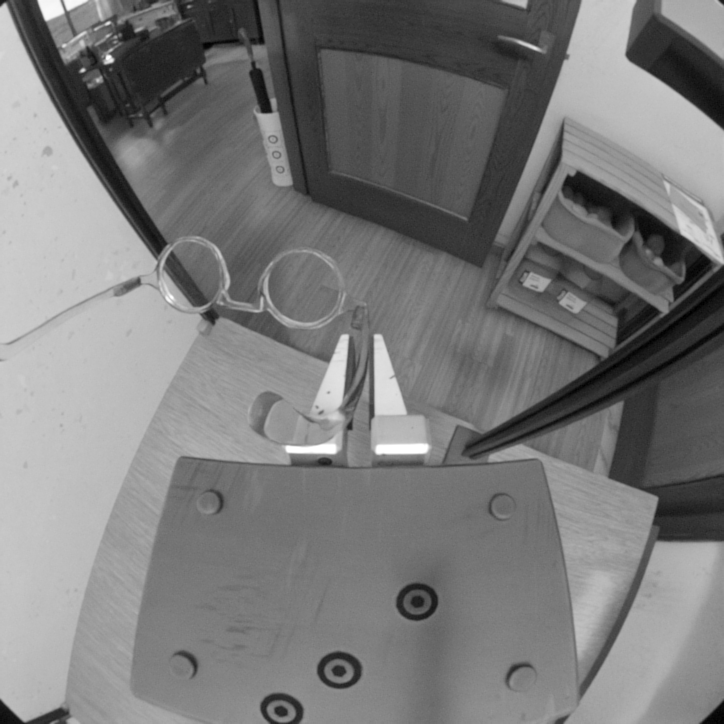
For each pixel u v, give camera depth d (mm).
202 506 71
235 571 62
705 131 509
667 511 710
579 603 380
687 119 529
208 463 81
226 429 497
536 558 61
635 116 654
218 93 2249
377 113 1052
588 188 959
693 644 279
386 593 59
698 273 811
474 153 1024
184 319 504
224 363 535
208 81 2387
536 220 930
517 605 54
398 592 59
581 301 1193
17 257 199
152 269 396
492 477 77
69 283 275
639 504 432
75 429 339
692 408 791
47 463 295
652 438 968
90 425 366
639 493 440
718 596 303
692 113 499
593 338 1329
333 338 1400
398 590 59
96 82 1958
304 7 713
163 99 2044
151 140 2035
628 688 352
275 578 61
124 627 361
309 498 75
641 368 134
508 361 1357
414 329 1411
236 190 1732
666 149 668
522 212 1267
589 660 331
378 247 1560
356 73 923
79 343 316
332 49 854
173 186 1785
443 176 1182
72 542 350
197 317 535
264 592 59
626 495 441
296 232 1601
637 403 1154
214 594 57
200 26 2484
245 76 2355
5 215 168
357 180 1406
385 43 771
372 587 60
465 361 1359
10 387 227
